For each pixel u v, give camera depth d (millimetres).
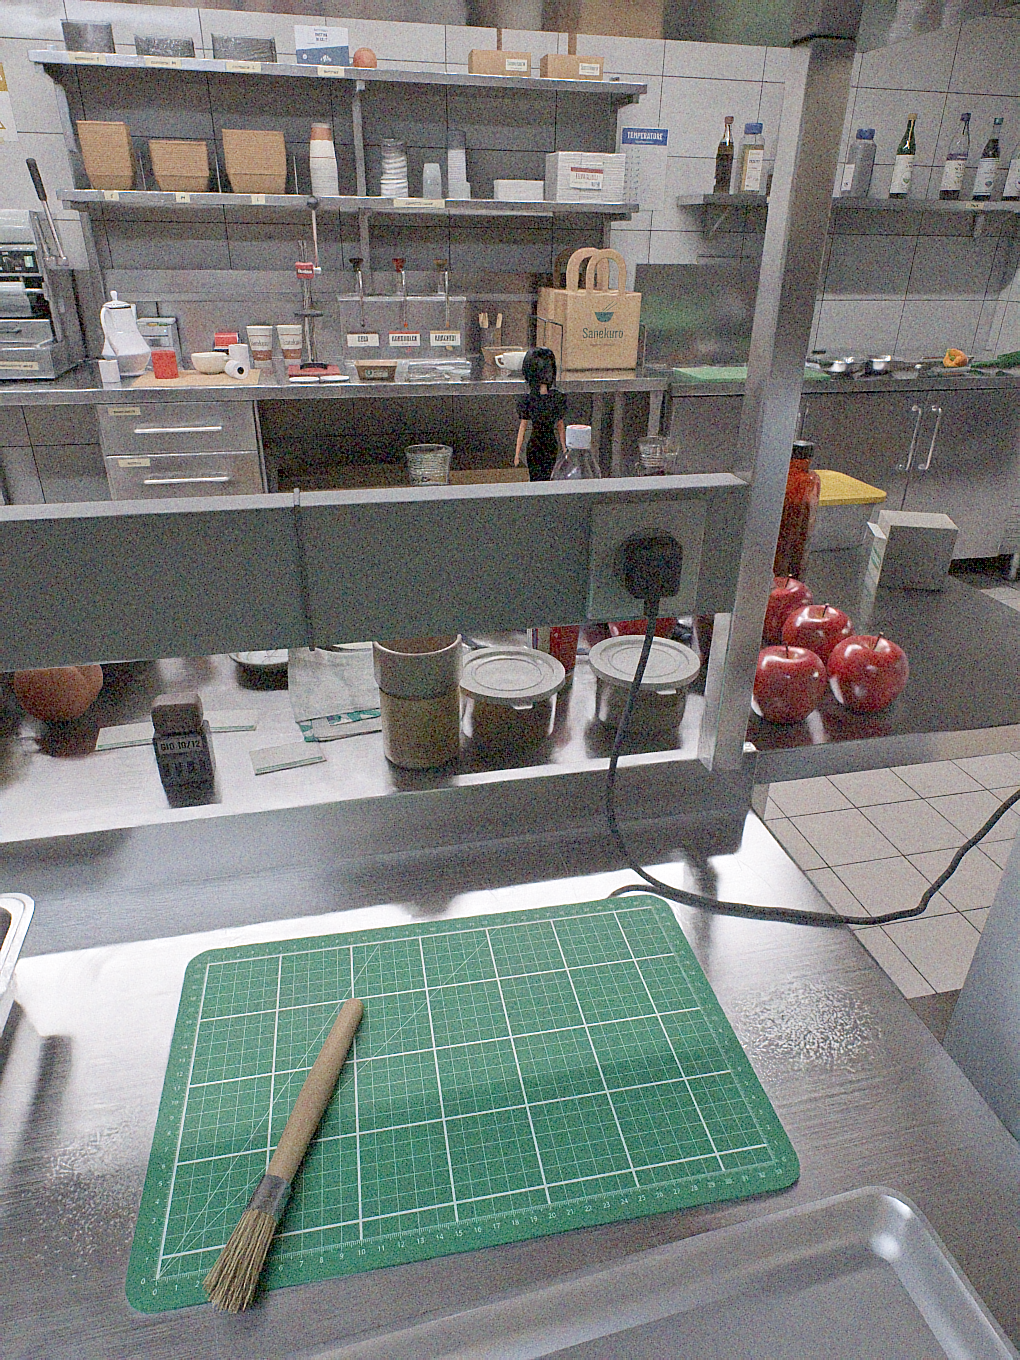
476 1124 499
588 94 2882
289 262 3117
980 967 792
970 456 3325
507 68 2806
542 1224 449
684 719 871
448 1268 432
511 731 804
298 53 2648
